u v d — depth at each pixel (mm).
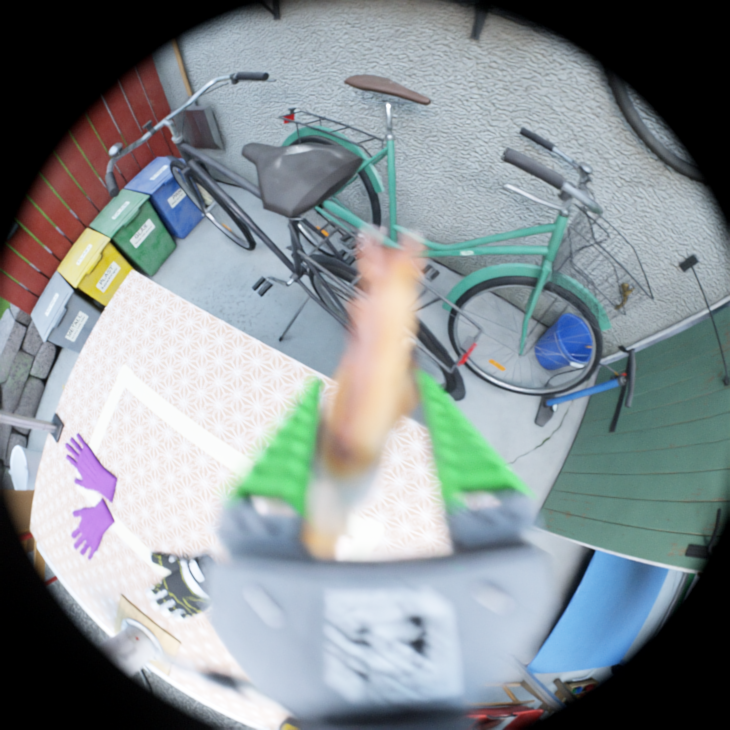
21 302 693
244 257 1463
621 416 1029
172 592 353
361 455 120
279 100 889
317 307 1407
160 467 445
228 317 1357
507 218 1048
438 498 91
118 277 1125
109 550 371
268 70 725
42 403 1085
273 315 1378
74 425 435
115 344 500
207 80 782
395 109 797
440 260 1532
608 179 603
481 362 1399
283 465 89
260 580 53
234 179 618
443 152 907
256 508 75
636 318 1011
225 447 471
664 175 419
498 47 398
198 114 998
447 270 1536
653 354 978
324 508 125
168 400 482
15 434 853
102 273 999
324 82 755
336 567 58
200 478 450
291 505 77
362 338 86
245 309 1376
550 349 1287
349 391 96
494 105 617
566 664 728
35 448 990
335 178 398
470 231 1233
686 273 619
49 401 1100
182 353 510
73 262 879
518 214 997
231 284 1410
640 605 814
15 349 778
